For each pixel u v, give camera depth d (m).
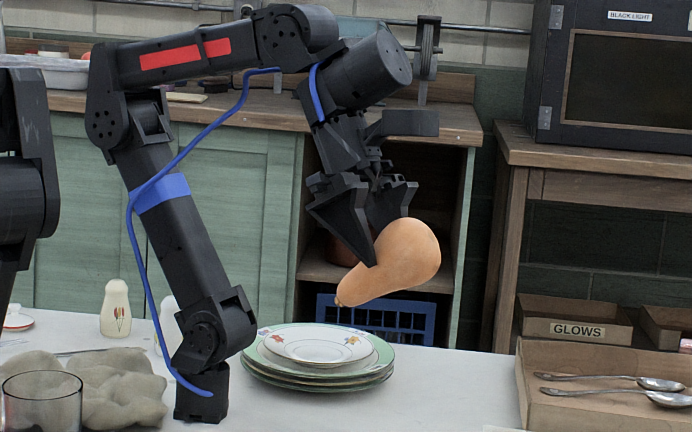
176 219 1.176
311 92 1.050
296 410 1.253
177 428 1.179
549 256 3.333
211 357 1.170
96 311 2.854
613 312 3.153
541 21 2.895
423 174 3.292
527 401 1.215
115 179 2.778
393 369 1.352
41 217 0.704
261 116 2.664
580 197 2.672
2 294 0.736
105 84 1.170
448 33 3.224
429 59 2.974
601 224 3.300
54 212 0.710
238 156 2.740
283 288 2.791
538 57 2.888
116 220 2.800
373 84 1.032
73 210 2.804
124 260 2.811
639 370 1.422
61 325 1.482
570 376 1.407
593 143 2.765
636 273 3.325
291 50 1.057
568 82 2.737
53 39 3.325
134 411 1.152
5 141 0.720
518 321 3.054
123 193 2.776
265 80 3.274
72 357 1.239
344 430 1.208
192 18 3.277
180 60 1.138
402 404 1.295
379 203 1.099
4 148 0.721
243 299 1.204
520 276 3.353
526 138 2.864
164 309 1.384
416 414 1.268
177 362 1.182
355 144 1.048
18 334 1.434
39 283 2.852
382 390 1.335
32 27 3.323
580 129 2.761
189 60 1.133
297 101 2.970
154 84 1.180
